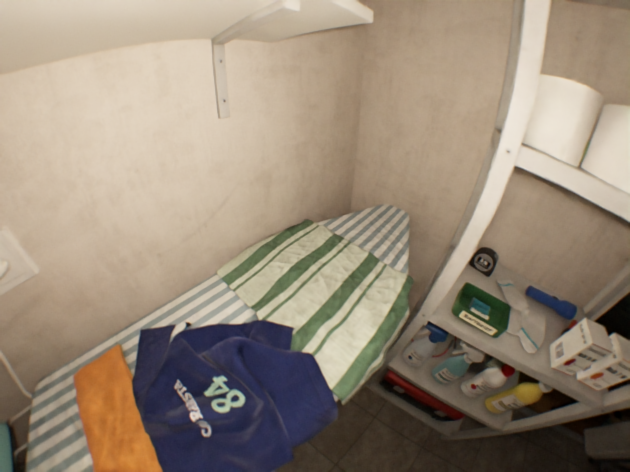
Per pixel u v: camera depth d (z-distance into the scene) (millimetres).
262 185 469
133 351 237
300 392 232
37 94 96
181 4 111
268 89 372
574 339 191
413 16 378
